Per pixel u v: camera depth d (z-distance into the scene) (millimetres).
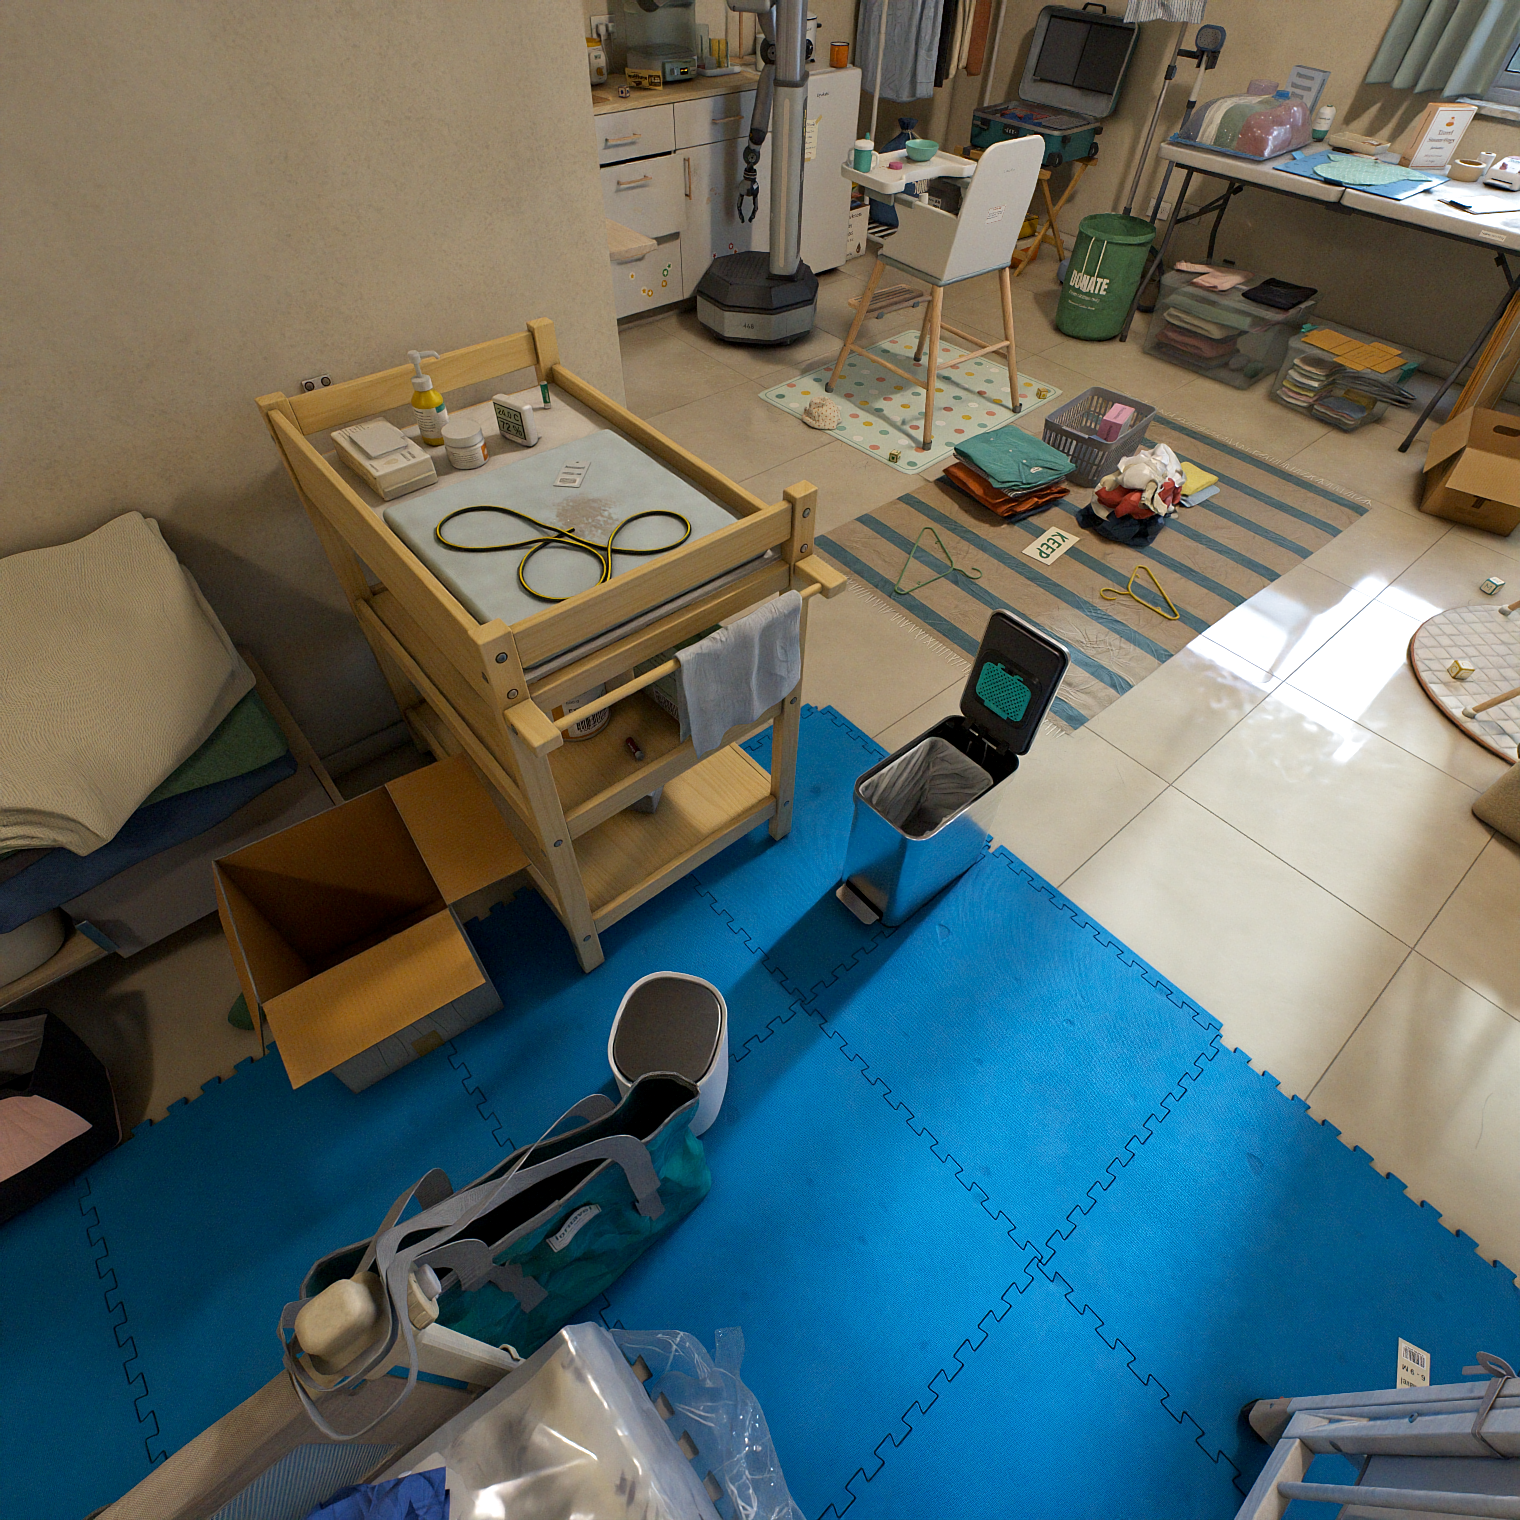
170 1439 1201
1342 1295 1350
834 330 3849
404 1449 819
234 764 1378
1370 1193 1452
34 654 1300
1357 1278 1366
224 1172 1435
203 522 1500
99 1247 1358
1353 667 2378
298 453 1338
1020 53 4338
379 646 1792
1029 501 2778
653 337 3756
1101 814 2006
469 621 1036
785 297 3545
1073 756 2129
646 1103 1149
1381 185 2957
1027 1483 1189
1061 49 4103
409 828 1431
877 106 4081
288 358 1434
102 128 1125
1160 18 3806
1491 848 1964
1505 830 1976
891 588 2566
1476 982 1734
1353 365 3131
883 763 1624
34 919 1420
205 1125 1485
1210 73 3763
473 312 1592
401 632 1643
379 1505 638
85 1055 1471
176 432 1390
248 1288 1325
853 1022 1637
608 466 1427
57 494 1334
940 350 3724
